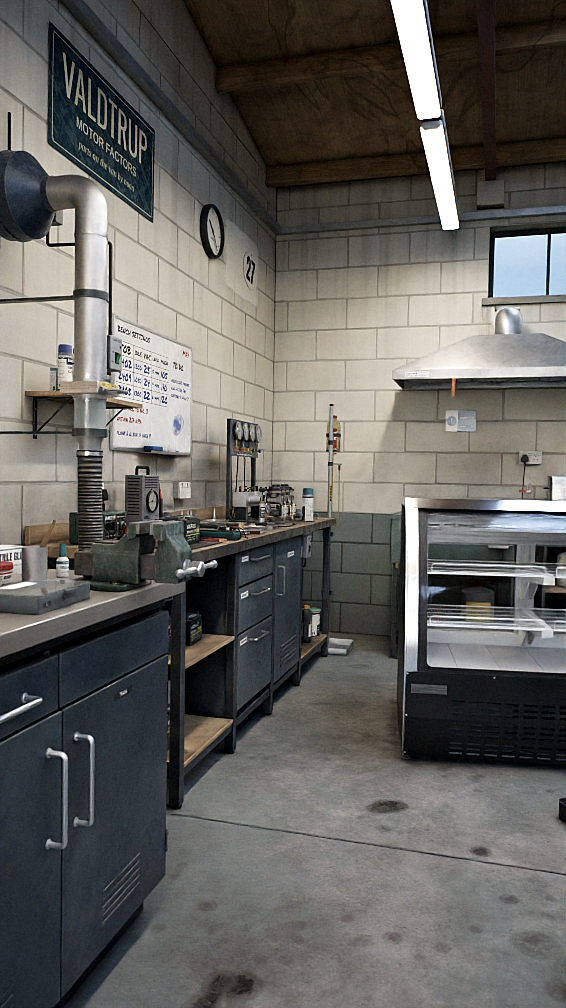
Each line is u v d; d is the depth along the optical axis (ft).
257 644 11.343
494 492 17.499
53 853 4.907
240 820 8.441
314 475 18.680
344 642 17.222
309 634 15.166
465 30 13.305
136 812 6.042
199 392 14.293
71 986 5.171
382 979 5.815
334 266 18.354
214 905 6.772
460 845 7.956
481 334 17.458
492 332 17.390
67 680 5.009
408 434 18.002
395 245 17.931
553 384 16.909
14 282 8.814
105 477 10.985
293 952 6.125
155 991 5.636
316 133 16.452
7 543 8.830
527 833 8.252
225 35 13.809
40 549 6.050
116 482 11.325
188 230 13.584
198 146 13.682
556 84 14.470
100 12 10.480
